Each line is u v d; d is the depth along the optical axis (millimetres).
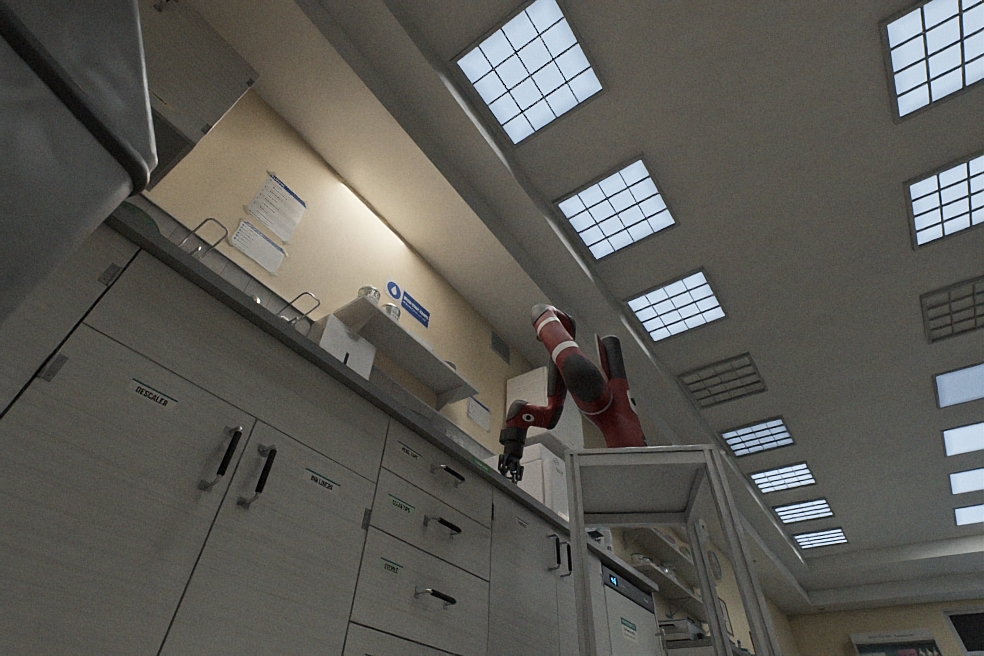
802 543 6965
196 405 949
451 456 1537
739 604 6000
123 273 932
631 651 2009
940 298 3581
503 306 3308
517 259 3049
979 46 2411
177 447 892
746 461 5414
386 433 1351
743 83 2594
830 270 3456
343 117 2421
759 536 6301
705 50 2490
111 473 795
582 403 1743
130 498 803
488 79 2637
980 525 6269
